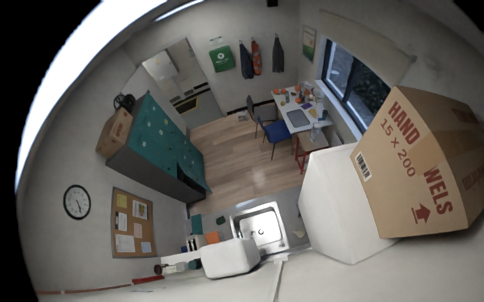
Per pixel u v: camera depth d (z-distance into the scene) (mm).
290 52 2038
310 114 2143
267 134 2153
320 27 1159
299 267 562
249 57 1955
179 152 1899
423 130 154
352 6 565
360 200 390
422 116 150
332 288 257
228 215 1596
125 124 922
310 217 738
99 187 810
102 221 788
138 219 1296
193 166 2291
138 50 955
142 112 1100
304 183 661
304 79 2427
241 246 722
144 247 1261
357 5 517
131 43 768
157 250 1473
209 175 2761
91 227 643
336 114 1955
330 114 2122
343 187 403
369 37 704
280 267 611
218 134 3030
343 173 414
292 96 2285
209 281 694
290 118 2131
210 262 694
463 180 118
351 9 605
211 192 2524
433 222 171
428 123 146
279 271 531
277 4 1035
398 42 513
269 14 1240
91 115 631
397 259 244
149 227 1450
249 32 1500
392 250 311
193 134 3103
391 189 277
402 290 137
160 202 1815
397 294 136
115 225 935
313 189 535
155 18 423
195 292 473
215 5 877
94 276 515
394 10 310
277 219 1612
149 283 804
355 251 353
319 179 435
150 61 1834
